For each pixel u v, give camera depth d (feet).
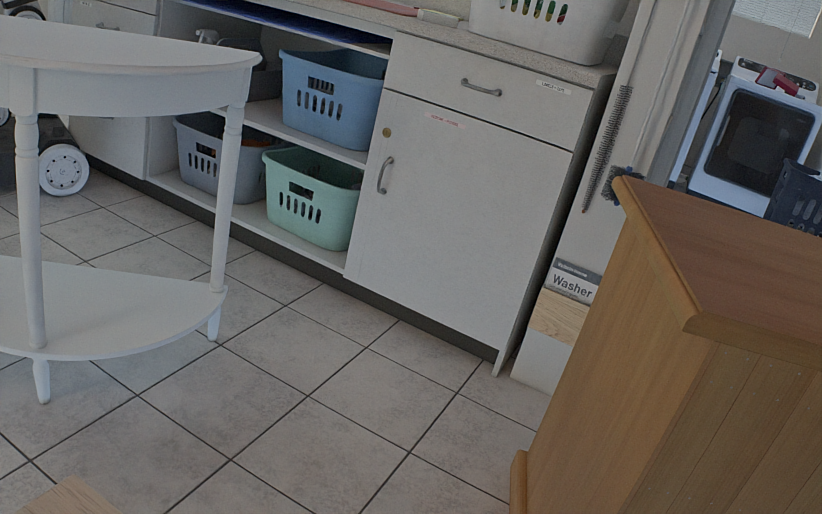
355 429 4.813
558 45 4.849
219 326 5.597
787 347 2.124
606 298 3.736
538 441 4.409
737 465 2.373
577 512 3.088
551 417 4.245
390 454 4.651
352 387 5.279
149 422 4.310
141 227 6.922
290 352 5.513
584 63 4.923
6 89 3.111
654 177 6.398
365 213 5.933
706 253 2.730
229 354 5.268
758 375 2.190
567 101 4.745
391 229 5.854
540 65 4.673
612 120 4.760
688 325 2.155
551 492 3.676
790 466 2.336
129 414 4.324
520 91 4.892
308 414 4.837
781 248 3.168
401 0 7.033
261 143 7.719
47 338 4.037
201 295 5.025
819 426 2.238
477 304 5.679
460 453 4.837
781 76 12.801
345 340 5.891
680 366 2.391
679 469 2.424
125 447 4.036
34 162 3.348
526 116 4.934
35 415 4.044
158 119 7.085
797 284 2.671
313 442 4.571
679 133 6.153
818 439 2.263
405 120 5.438
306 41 7.838
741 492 2.427
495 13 4.954
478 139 5.185
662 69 4.492
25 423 3.953
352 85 5.819
